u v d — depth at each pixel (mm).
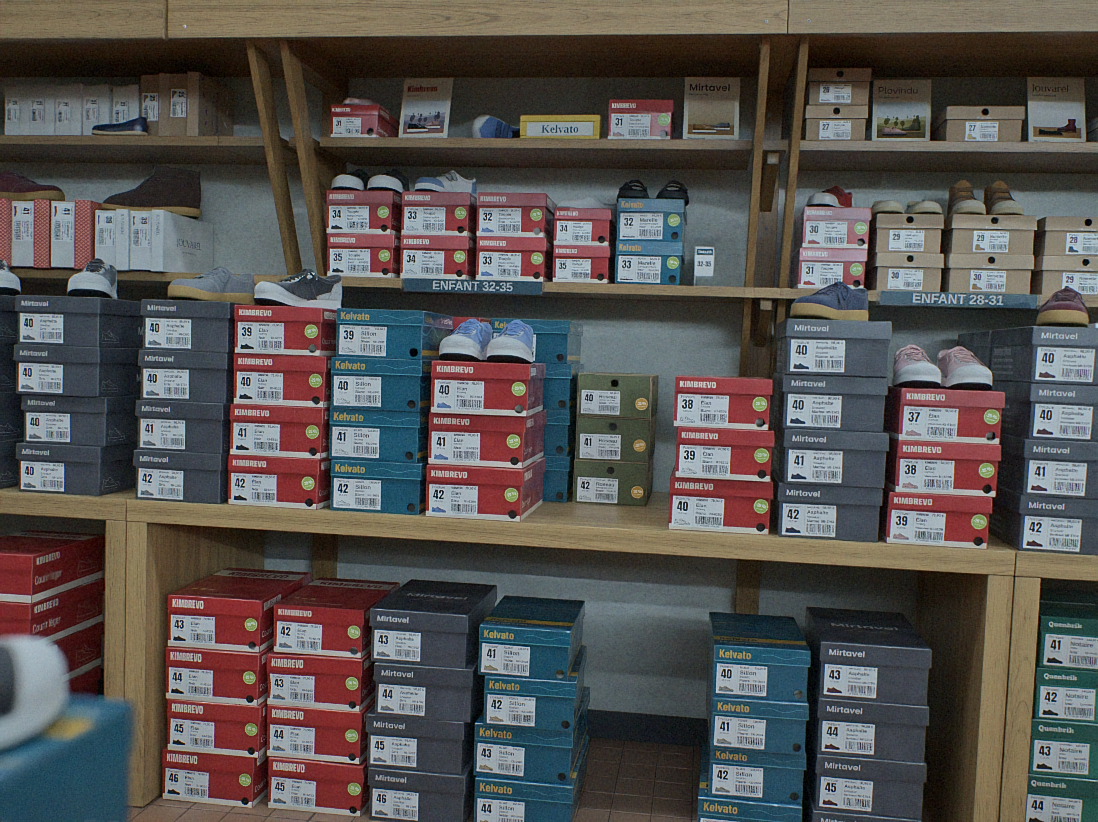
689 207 3127
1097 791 2385
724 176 3108
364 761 2668
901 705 2421
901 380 2379
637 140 2841
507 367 2459
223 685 2655
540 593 3258
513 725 2558
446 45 2869
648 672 3223
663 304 3154
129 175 3373
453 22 2594
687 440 2409
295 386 2543
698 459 2412
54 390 2637
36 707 537
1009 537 2395
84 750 551
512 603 2789
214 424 2574
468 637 2596
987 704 2340
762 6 2488
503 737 2574
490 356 2493
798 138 2657
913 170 3007
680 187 2918
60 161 3377
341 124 2973
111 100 3137
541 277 2910
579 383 2806
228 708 2655
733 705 2481
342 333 2519
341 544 3341
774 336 2977
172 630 2674
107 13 2706
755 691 2487
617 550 2438
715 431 2400
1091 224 2703
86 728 555
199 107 3070
